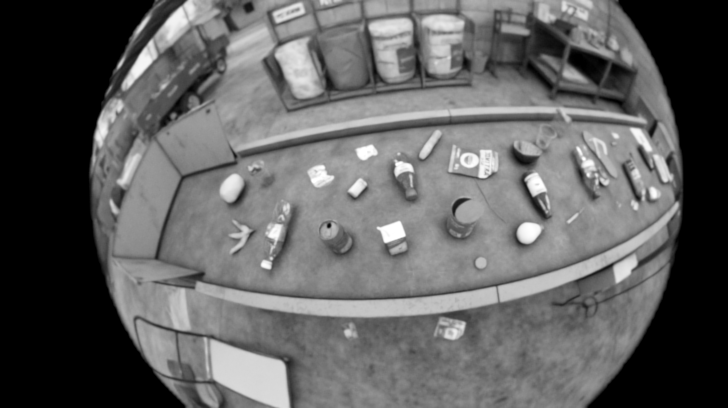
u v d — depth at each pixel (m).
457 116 0.789
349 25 2.121
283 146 0.885
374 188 0.706
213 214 0.753
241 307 1.265
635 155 0.592
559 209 0.563
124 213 0.524
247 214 0.725
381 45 1.965
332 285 0.554
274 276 0.584
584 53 2.015
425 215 0.631
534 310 1.019
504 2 1.741
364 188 0.701
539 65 2.087
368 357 1.040
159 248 0.692
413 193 0.632
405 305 0.467
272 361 0.894
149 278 0.359
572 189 0.588
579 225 0.519
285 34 2.099
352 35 1.873
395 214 0.646
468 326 1.063
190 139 0.810
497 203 0.614
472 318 1.085
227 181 0.723
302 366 1.022
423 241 0.589
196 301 1.292
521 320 1.008
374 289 0.536
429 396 0.854
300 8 1.806
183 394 0.528
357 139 0.842
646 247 0.893
